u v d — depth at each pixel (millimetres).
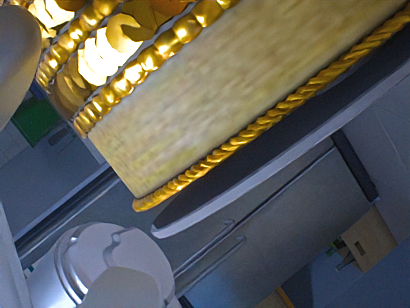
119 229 482
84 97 203
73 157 3956
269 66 176
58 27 195
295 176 4052
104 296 242
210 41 178
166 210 247
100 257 459
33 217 3735
